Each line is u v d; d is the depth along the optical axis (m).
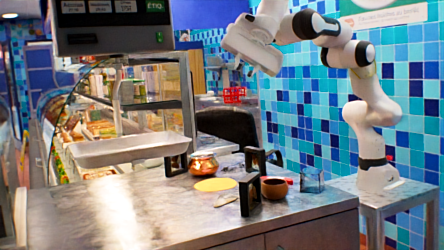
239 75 5.996
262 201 1.536
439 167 2.422
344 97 3.078
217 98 6.018
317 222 1.455
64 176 2.173
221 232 1.294
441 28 2.293
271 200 1.540
